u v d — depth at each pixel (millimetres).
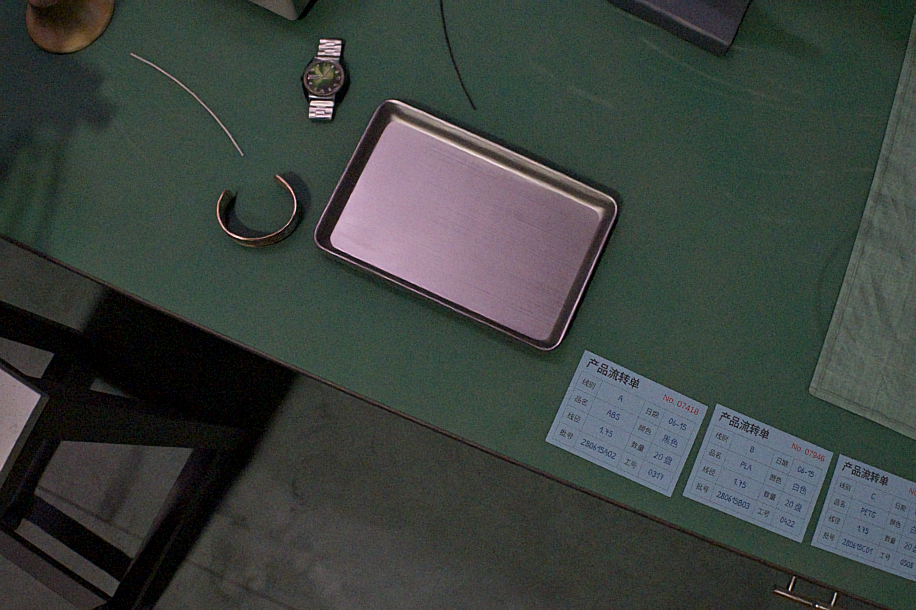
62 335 1296
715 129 720
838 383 688
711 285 699
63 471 1490
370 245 693
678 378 687
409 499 1501
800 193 713
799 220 710
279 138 708
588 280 672
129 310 1536
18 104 708
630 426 680
